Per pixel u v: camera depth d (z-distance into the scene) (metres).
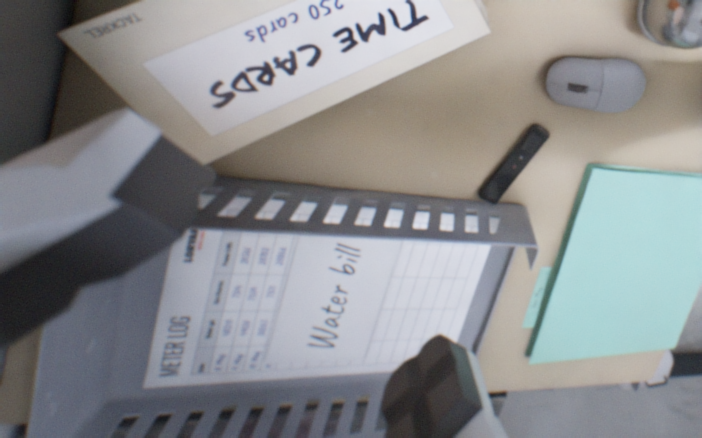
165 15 0.198
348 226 0.304
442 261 0.393
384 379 0.410
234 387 0.362
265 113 0.224
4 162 0.256
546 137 0.391
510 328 0.453
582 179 0.428
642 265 0.478
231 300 0.337
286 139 0.323
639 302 0.494
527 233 0.367
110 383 0.326
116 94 0.279
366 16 0.227
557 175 0.417
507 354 0.463
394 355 0.405
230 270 0.330
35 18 0.245
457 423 0.079
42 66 0.260
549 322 0.454
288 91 0.225
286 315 0.353
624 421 1.386
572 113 0.403
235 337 0.347
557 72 0.361
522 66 0.371
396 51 0.238
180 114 0.211
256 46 0.214
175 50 0.203
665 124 0.445
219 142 0.221
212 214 0.275
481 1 0.324
